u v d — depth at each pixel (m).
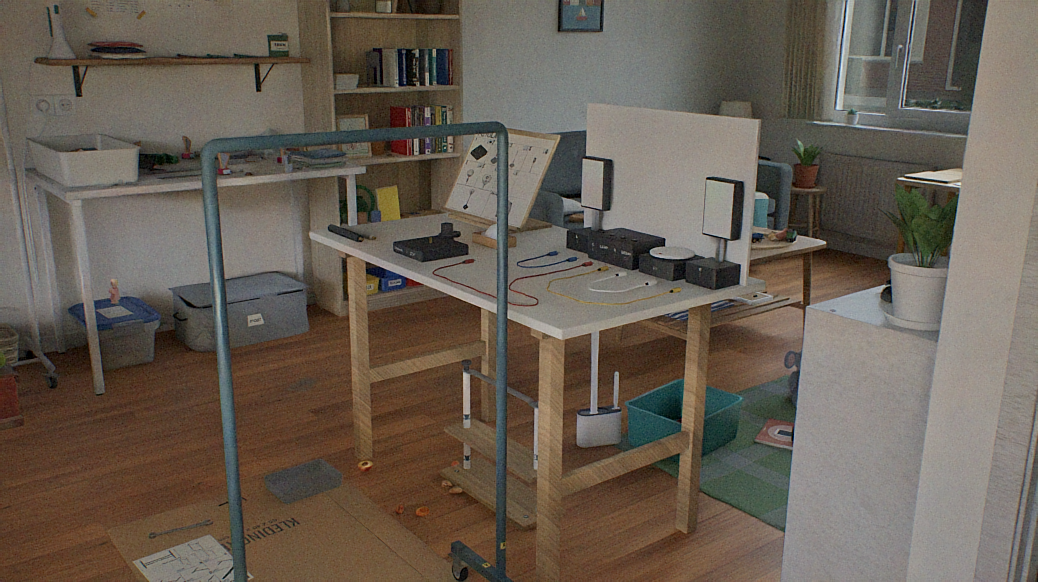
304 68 4.499
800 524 2.350
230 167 3.997
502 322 2.096
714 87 6.359
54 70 3.891
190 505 2.816
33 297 3.771
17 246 3.953
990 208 1.719
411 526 2.713
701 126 2.435
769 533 2.698
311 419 3.437
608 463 2.429
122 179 3.575
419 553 2.568
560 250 2.765
